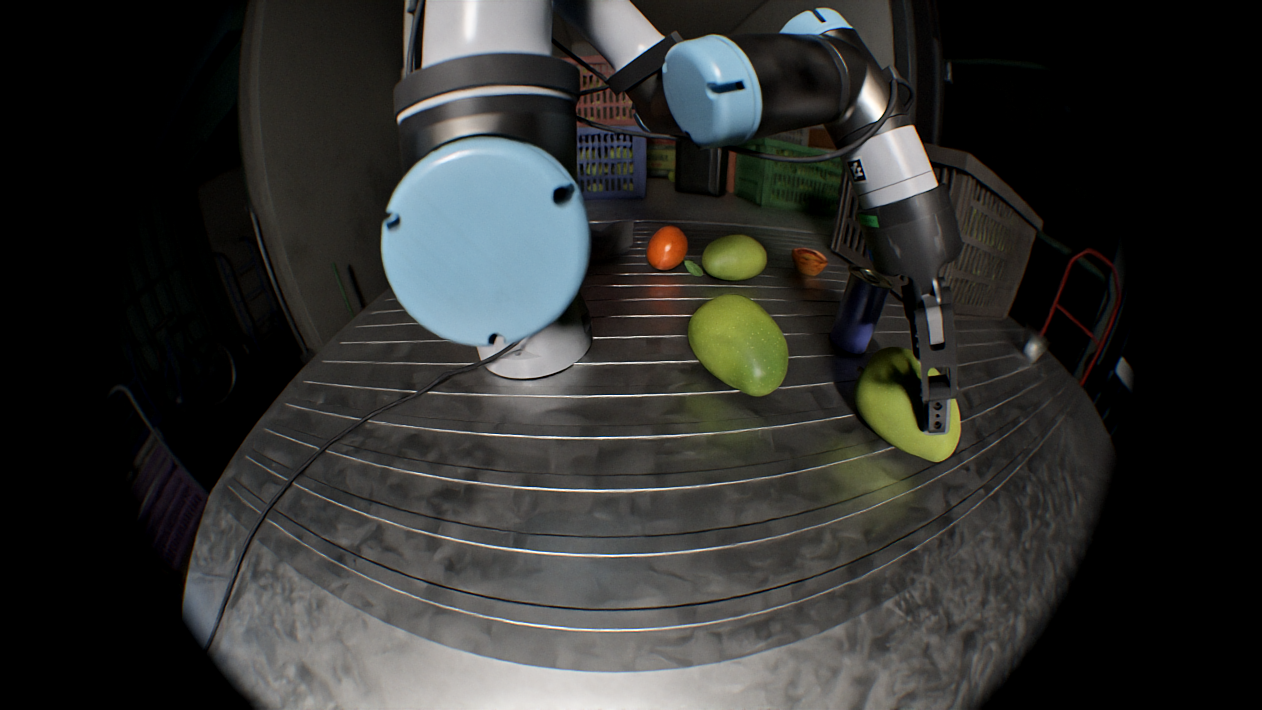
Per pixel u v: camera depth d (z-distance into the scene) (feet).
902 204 0.380
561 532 0.527
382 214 5.249
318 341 3.755
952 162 0.739
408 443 0.685
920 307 0.414
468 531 0.506
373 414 0.741
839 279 1.598
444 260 0.337
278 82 1.529
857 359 0.946
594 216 2.805
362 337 1.140
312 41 1.701
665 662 0.311
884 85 0.310
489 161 0.290
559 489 0.608
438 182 0.285
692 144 3.890
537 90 0.296
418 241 0.314
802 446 0.668
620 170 3.580
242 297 4.923
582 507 0.576
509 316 0.402
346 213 4.129
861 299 0.861
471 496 0.580
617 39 0.507
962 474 0.457
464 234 0.328
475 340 0.408
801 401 0.799
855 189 0.497
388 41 3.531
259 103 1.381
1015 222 0.743
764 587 0.403
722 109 0.353
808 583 0.386
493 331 0.408
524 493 0.599
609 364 0.974
